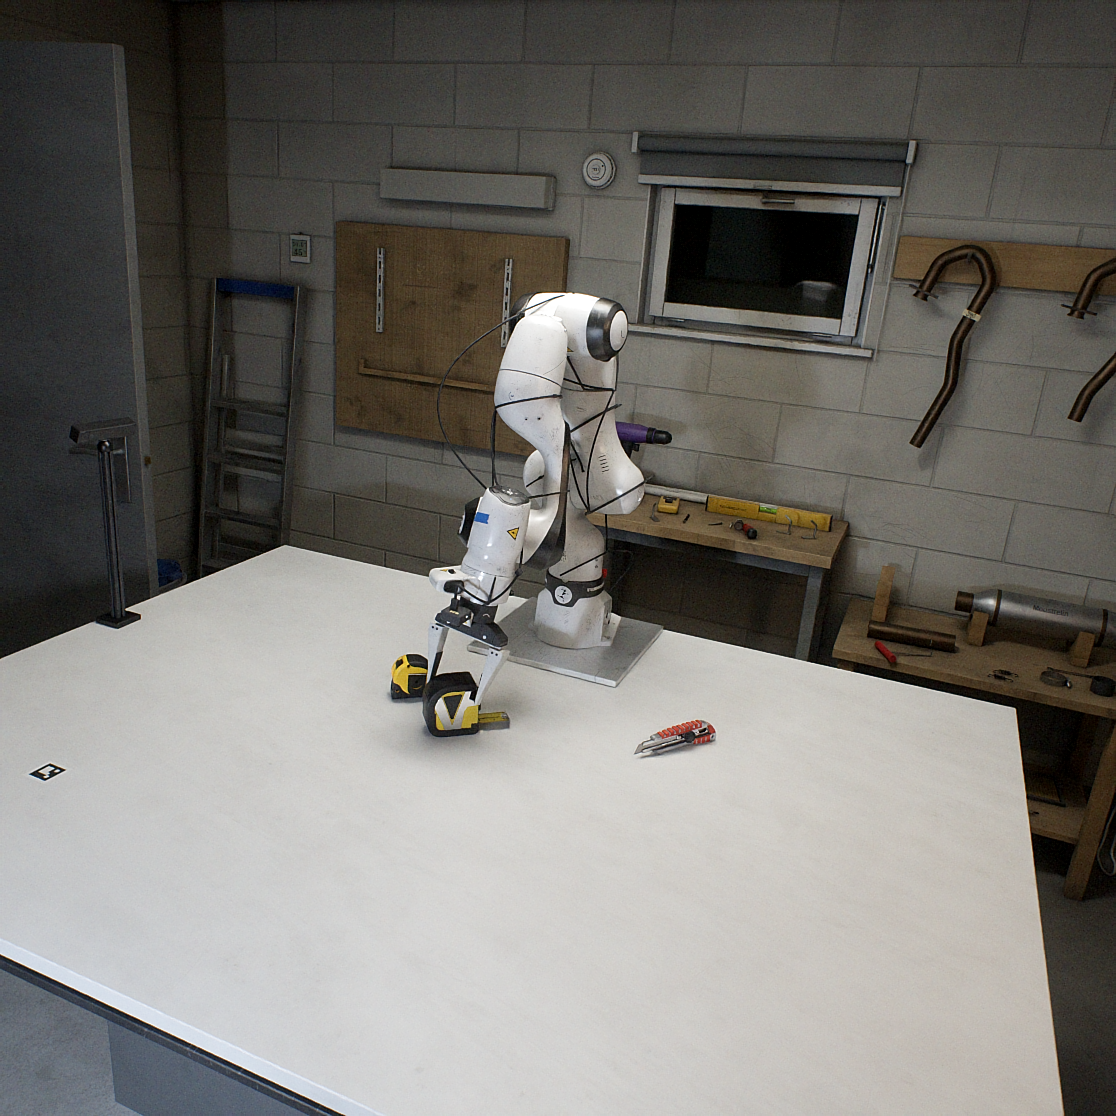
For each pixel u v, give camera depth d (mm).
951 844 1373
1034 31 2535
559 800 1406
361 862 1235
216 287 3743
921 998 1078
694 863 1285
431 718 1538
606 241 3139
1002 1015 1062
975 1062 996
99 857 1206
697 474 3231
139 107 3490
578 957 1100
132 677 1676
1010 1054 1010
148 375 3768
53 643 1783
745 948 1135
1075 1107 1974
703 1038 1000
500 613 2089
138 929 1091
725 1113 915
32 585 2767
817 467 3067
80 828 1259
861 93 2733
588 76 3020
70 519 2661
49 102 2307
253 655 1797
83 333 2473
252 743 1495
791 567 2778
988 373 2799
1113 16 2461
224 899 1149
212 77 3558
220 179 3664
